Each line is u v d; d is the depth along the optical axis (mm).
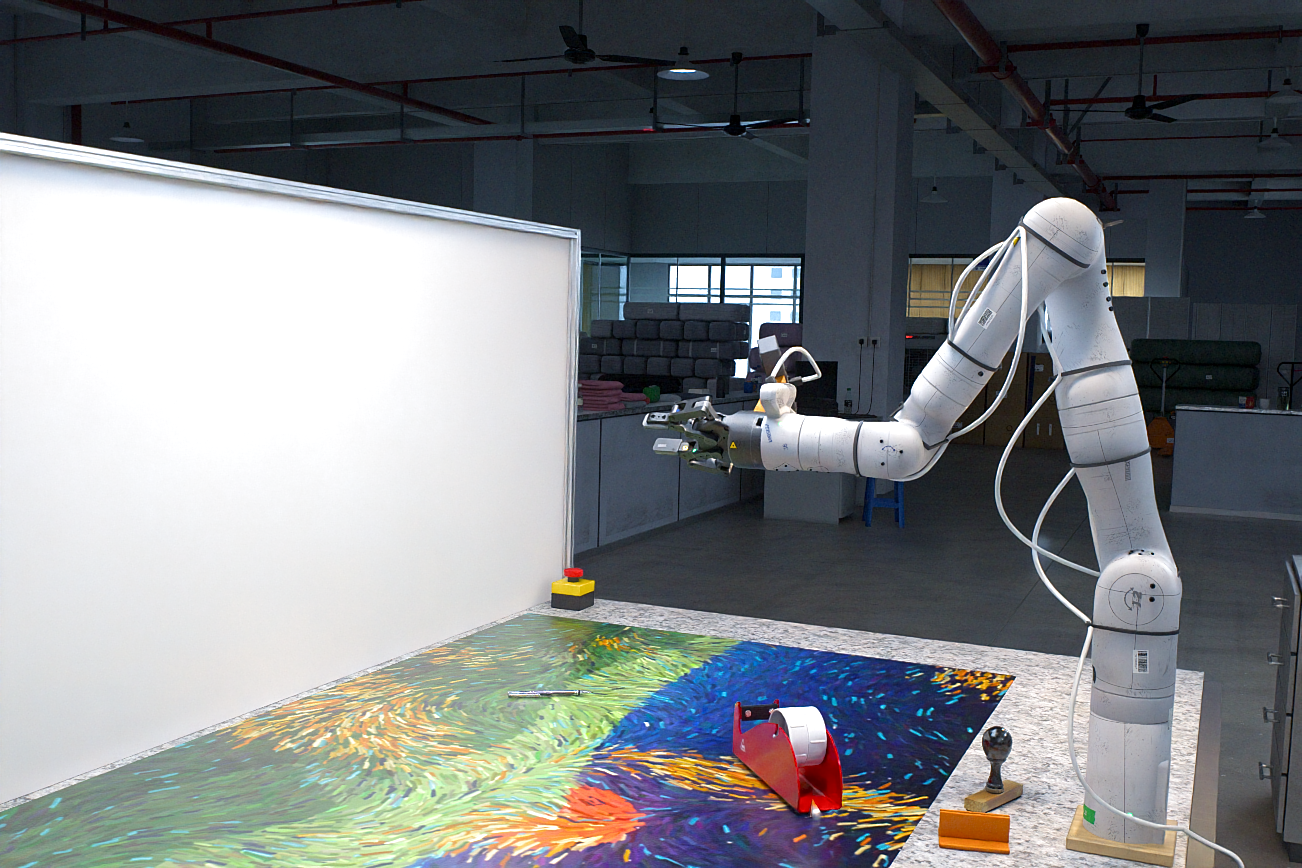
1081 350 1488
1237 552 8835
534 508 2691
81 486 1620
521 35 11851
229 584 1875
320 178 19731
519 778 1678
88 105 15622
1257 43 12132
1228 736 4687
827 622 6408
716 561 8023
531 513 2681
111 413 1657
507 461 2579
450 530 2405
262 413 1918
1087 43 10805
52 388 1571
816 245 10854
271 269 1917
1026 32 10212
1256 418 10591
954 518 10166
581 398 8032
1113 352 1479
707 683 2154
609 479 8249
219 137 17702
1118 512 1505
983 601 7004
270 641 1964
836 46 10666
